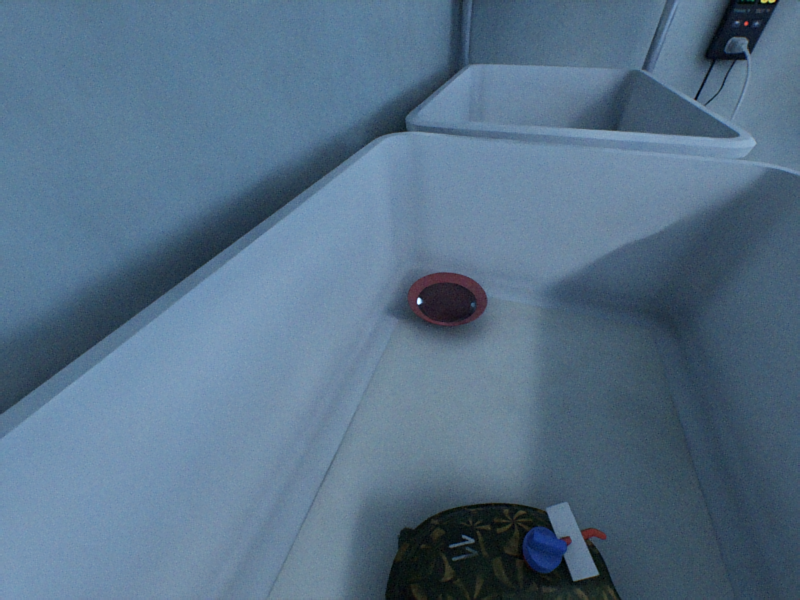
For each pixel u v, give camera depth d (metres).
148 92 0.197
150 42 0.193
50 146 0.160
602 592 0.161
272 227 0.214
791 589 0.200
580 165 0.334
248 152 0.277
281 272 0.227
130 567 0.154
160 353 0.155
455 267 0.444
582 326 0.370
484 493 0.244
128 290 0.206
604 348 0.346
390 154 0.368
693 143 0.349
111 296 0.198
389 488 0.247
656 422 0.285
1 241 0.150
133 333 0.145
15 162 0.150
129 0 0.179
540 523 0.185
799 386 0.229
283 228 0.223
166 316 0.156
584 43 0.830
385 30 0.478
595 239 0.369
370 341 0.356
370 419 0.288
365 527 0.228
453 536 0.181
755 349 0.271
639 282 0.380
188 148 0.227
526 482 0.249
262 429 0.228
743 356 0.281
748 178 0.298
